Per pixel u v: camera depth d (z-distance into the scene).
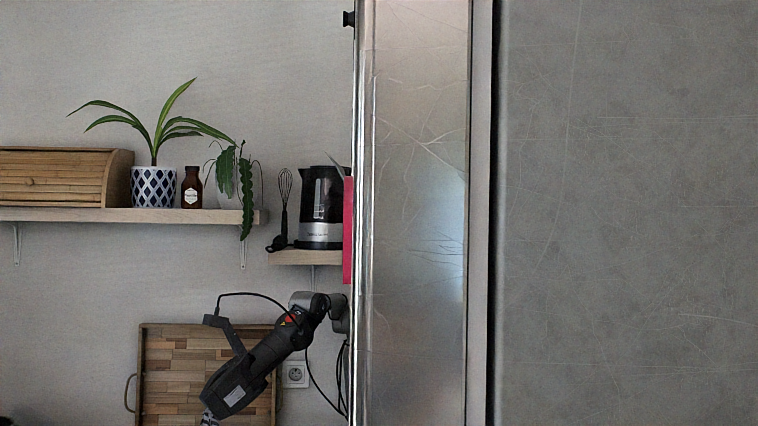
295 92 2.231
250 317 2.228
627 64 0.359
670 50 0.360
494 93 0.373
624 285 0.360
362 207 0.355
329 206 2.048
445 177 0.357
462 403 0.358
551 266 0.358
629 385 0.360
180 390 2.195
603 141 0.359
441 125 0.357
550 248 0.358
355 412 0.356
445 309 0.357
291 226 2.232
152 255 2.216
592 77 0.359
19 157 2.010
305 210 2.073
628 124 0.360
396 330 0.356
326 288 2.236
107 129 2.210
